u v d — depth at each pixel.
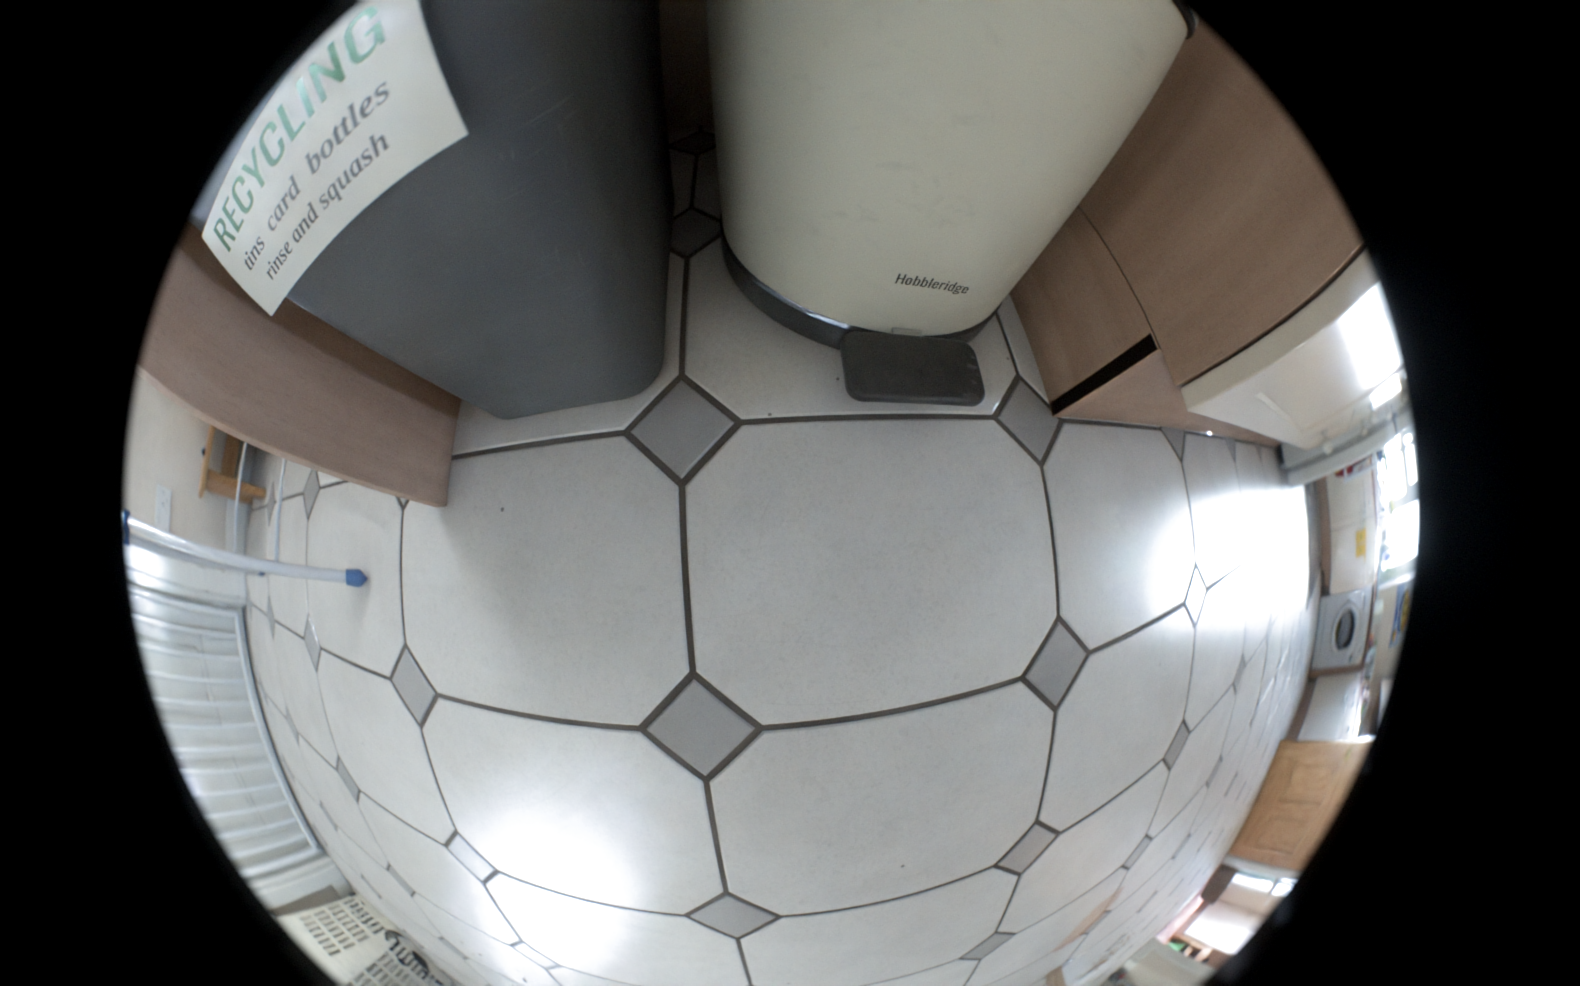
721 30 0.084
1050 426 0.302
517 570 0.267
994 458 0.294
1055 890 0.198
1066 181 0.108
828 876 0.223
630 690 0.254
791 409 0.296
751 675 0.259
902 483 0.287
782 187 0.174
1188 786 0.209
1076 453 0.299
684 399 0.295
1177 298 0.125
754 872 0.223
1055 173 0.103
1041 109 0.067
